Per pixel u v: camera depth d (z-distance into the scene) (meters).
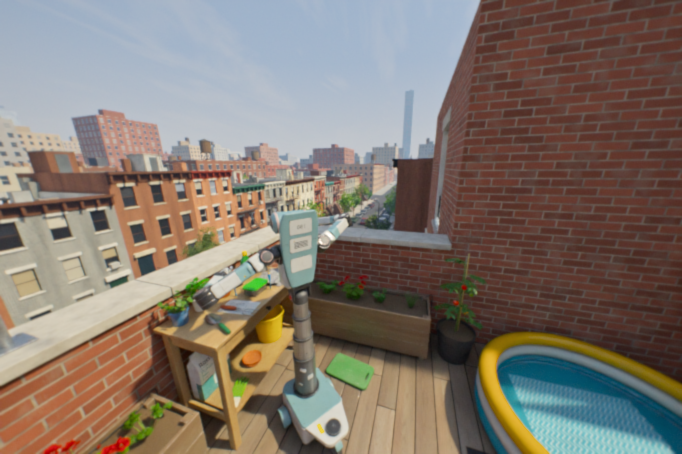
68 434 1.092
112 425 1.230
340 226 1.682
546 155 1.834
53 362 1.028
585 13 1.569
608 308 1.972
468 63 2.079
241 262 1.965
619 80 1.601
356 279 2.675
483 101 1.870
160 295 1.421
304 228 1.339
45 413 1.017
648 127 1.616
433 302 2.453
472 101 1.893
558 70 1.684
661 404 1.646
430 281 2.403
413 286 2.476
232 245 2.265
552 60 1.680
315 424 1.465
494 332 2.332
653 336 1.924
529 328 2.216
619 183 1.741
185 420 1.252
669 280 1.797
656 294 1.845
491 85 1.827
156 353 1.452
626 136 1.663
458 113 2.440
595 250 1.895
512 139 1.875
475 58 1.815
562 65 1.671
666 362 1.943
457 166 2.245
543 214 1.942
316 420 1.488
